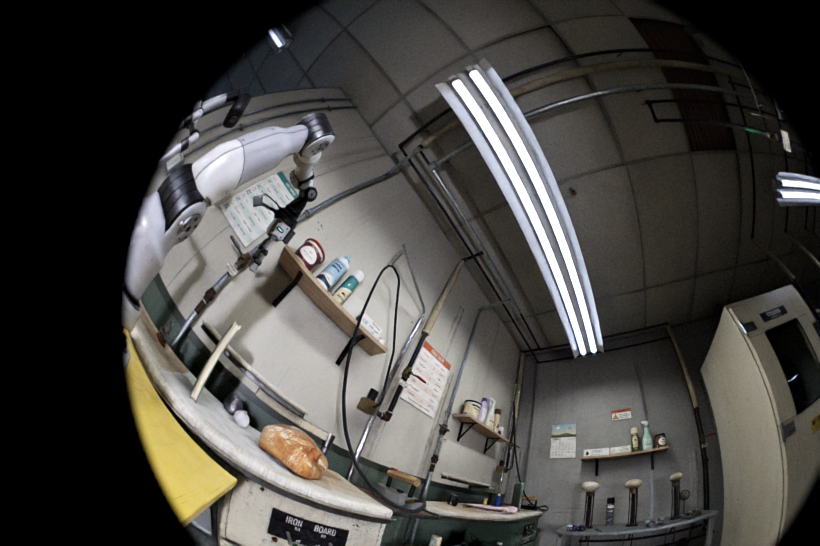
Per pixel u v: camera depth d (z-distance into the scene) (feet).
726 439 2.544
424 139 3.728
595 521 3.904
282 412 1.638
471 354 6.011
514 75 2.307
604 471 4.866
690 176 3.024
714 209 3.238
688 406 4.579
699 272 4.776
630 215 4.380
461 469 4.487
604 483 4.608
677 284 5.334
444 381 4.788
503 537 2.953
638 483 3.305
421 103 3.280
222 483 0.228
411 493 1.866
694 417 4.244
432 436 4.059
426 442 3.877
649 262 5.172
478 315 6.421
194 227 0.210
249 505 0.434
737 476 1.643
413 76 2.683
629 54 1.320
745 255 3.549
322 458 1.263
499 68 2.487
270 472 0.665
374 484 2.629
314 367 2.427
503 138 2.924
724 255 3.966
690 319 6.120
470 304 6.531
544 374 8.457
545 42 1.772
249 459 0.578
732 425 2.406
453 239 6.123
